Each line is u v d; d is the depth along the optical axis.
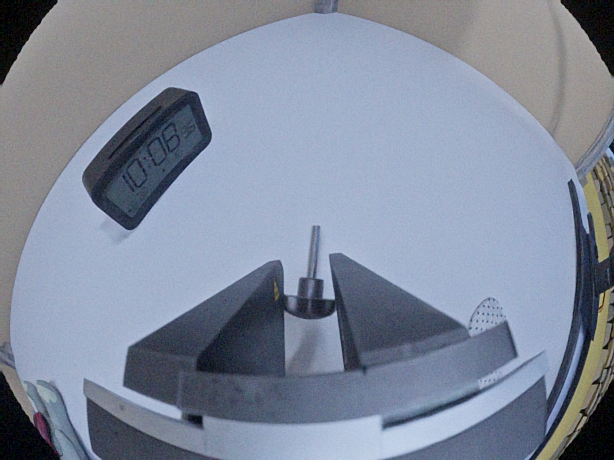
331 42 0.348
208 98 0.256
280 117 0.237
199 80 0.280
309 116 0.239
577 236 0.190
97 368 0.115
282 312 0.109
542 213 0.207
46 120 0.124
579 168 0.270
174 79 0.289
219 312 0.053
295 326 0.153
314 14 0.470
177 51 0.293
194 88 0.269
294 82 0.270
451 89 0.306
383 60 0.324
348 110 0.247
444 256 0.177
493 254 0.179
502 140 0.261
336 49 0.331
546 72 0.208
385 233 0.184
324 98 0.255
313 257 0.125
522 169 0.239
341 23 0.428
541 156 0.270
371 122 0.240
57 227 0.170
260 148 0.216
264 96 0.255
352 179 0.205
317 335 0.151
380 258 0.175
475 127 0.262
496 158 0.238
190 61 0.319
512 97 0.373
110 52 0.170
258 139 0.222
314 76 0.279
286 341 0.148
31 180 0.139
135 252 0.168
